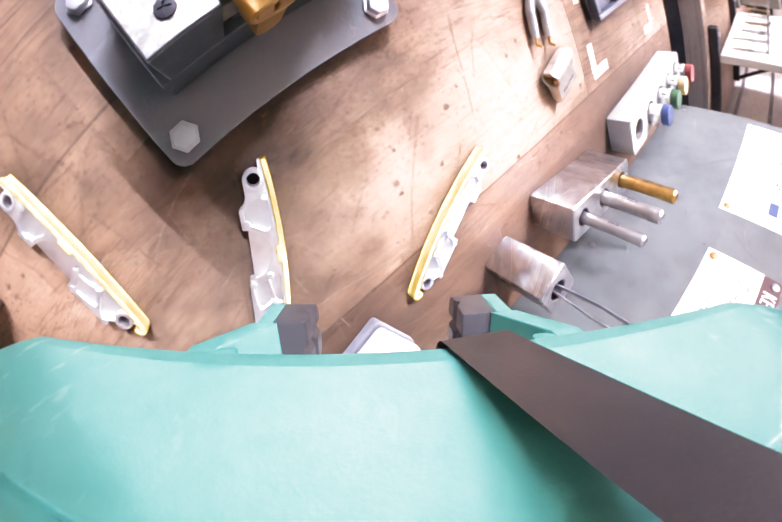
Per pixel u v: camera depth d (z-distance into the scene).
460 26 0.160
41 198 0.097
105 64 0.085
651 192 0.202
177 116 0.110
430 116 0.177
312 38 0.122
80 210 0.110
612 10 0.191
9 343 0.103
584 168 0.239
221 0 0.062
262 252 0.159
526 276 0.217
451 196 0.200
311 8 0.115
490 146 0.206
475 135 0.197
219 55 0.102
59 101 0.086
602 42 0.218
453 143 0.192
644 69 0.263
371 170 0.175
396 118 0.169
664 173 0.278
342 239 0.184
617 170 0.221
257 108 0.125
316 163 0.159
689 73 0.234
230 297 0.166
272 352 0.081
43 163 0.092
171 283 0.147
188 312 0.157
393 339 0.198
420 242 0.211
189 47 0.069
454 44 0.163
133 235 0.129
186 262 0.147
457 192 0.197
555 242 0.289
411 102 0.168
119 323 0.132
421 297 0.218
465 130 0.192
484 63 0.177
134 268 0.134
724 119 0.257
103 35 0.079
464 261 0.238
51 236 0.100
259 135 0.140
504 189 0.228
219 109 0.118
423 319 0.242
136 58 0.091
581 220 0.217
